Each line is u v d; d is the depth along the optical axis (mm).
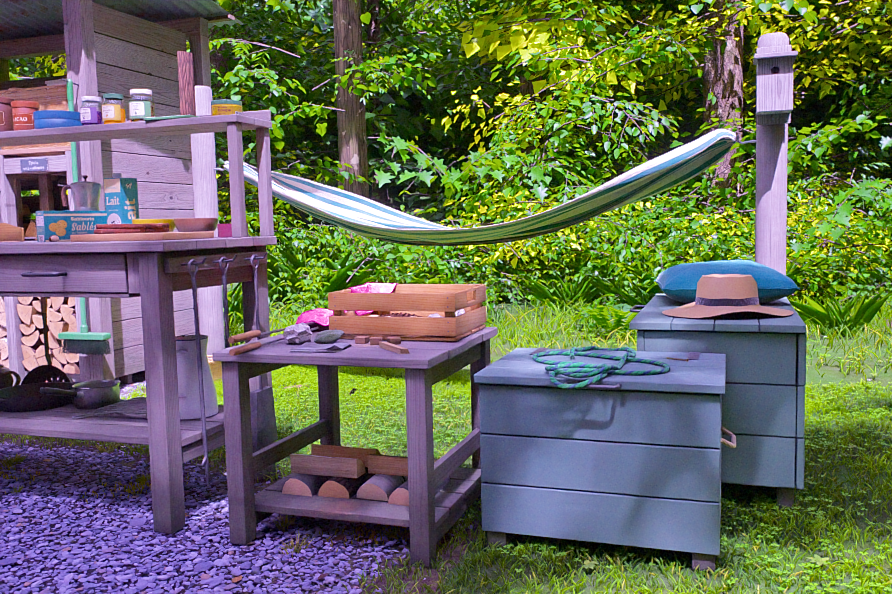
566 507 1948
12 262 2276
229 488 2084
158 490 2171
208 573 1923
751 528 2105
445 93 14762
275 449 2242
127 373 4249
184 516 2219
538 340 5148
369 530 2164
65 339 3936
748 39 10229
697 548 1856
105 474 2768
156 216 4455
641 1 9674
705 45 8366
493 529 2014
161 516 2175
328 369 2524
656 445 1868
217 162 9146
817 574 1805
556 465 1946
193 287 2159
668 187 3653
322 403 2542
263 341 2211
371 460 2216
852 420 3115
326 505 2102
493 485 2003
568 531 1952
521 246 7276
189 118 2432
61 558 2033
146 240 2168
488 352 2376
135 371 4307
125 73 4220
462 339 2160
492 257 7005
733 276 2463
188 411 2433
